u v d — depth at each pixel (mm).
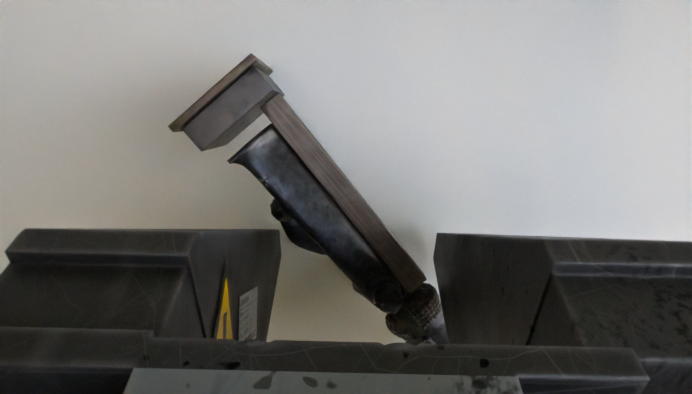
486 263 104
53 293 67
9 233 173
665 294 68
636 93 167
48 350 56
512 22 164
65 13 164
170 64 166
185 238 73
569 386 55
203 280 78
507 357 56
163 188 171
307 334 178
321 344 57
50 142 169
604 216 172
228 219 173
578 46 165
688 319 65
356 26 165
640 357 60
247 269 113
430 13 164
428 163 170
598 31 165
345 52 166
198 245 75
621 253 72
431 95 167
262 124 169
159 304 66
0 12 164
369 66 166
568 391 55
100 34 165
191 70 166
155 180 171
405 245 174
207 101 131
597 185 171
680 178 170
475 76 166
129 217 173
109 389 57
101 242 72
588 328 64
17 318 64
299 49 165
